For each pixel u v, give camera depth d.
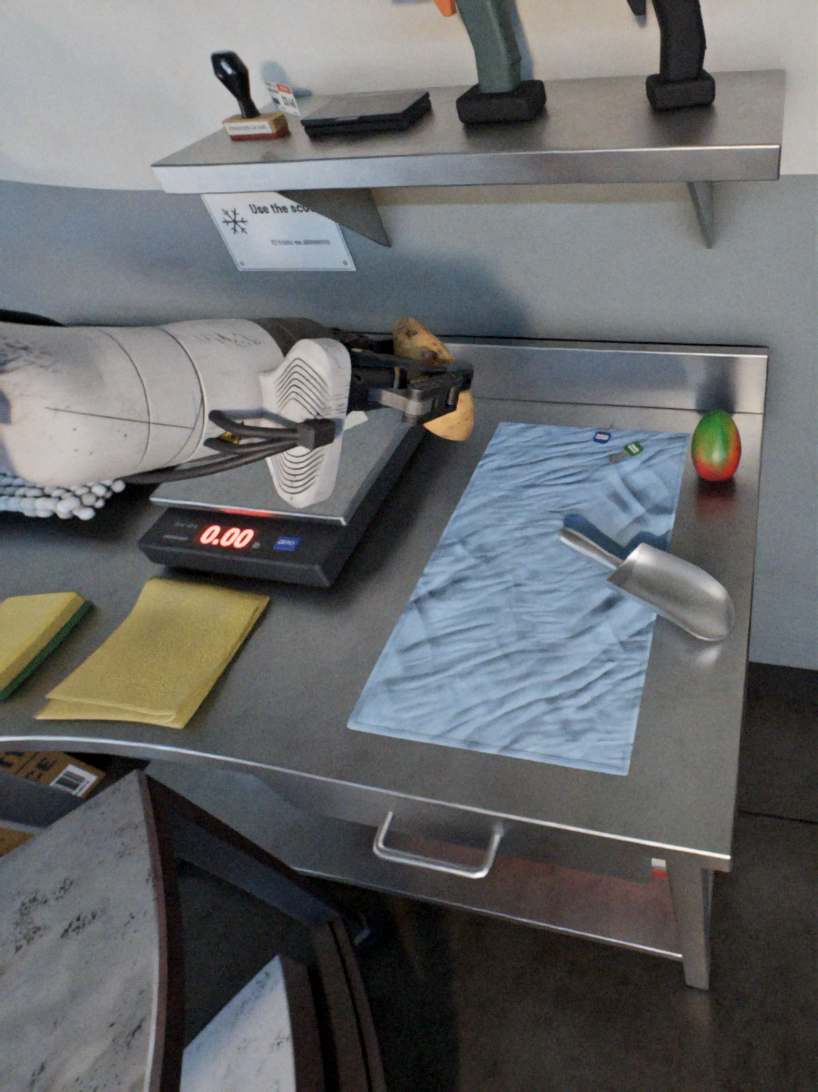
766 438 1.015
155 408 0.294
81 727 0.681
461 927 1.275
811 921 1.229
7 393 0.255
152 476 0.320
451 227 0.875
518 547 0.796
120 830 0.724
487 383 0.998
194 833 0.829
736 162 0.530
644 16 0.664
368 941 1.251
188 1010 1.263
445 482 0.893
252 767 0.639
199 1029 1.076
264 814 1.239
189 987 1.282
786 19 0.641
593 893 1.096
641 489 0.847
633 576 0.742
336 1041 1.021
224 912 1.345
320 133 0.652
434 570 0.784
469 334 0.992
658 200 0.794
